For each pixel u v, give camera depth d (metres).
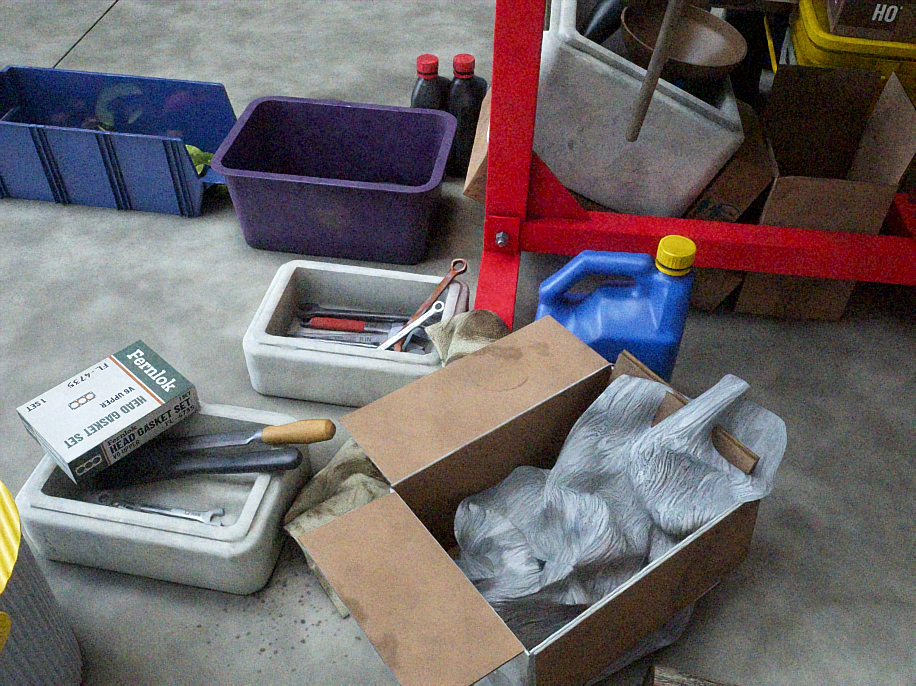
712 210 1.265
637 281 1.052
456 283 1.270
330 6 2.257
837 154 1.375
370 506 0.862
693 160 1.199
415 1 2.293
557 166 1.231
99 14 2.190
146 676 0.926
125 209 1.552
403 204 1.357
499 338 1.090
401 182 1.595
